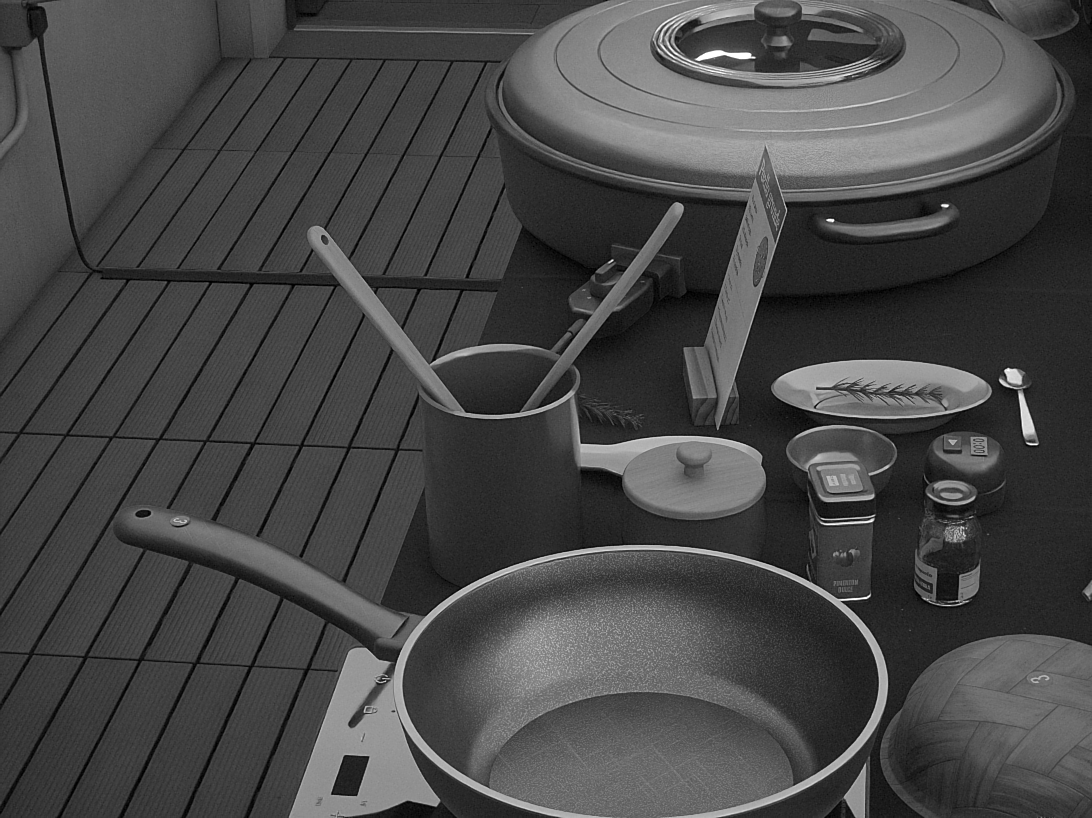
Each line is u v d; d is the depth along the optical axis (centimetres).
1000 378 212.0
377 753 155.1
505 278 235.7
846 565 179.5
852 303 228.3
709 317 226.4
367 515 344.7
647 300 222.2
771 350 219.8
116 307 410.7
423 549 189.9
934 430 205.1
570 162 226.9
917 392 207.5
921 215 222.8
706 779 150.7
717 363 209.9
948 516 176.6
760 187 206.8
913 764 159.2
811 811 138.2
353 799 150.8
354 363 388.6
